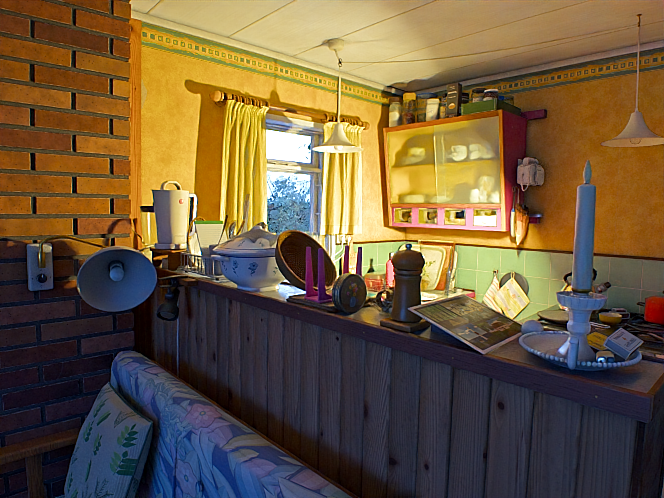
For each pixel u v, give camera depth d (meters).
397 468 0.840
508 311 2.651
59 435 1.392
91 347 1.527
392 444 0.847
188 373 1.516
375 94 2.949
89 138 1.481
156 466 1.172
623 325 1.966
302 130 2.640
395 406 0.838
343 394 0.943
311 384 1.021
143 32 1.915
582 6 1.753
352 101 2.810
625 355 0.633
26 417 1.401
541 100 2.500
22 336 1.382
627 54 2.168
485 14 1.867
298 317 1.023
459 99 2.544
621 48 2.175
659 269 2.106
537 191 2.542
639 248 2.173
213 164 2.191
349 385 0.928
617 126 2.222
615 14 1.808
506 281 2.689
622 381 0.593
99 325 1.541
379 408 0.868
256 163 2.261
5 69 1.304
